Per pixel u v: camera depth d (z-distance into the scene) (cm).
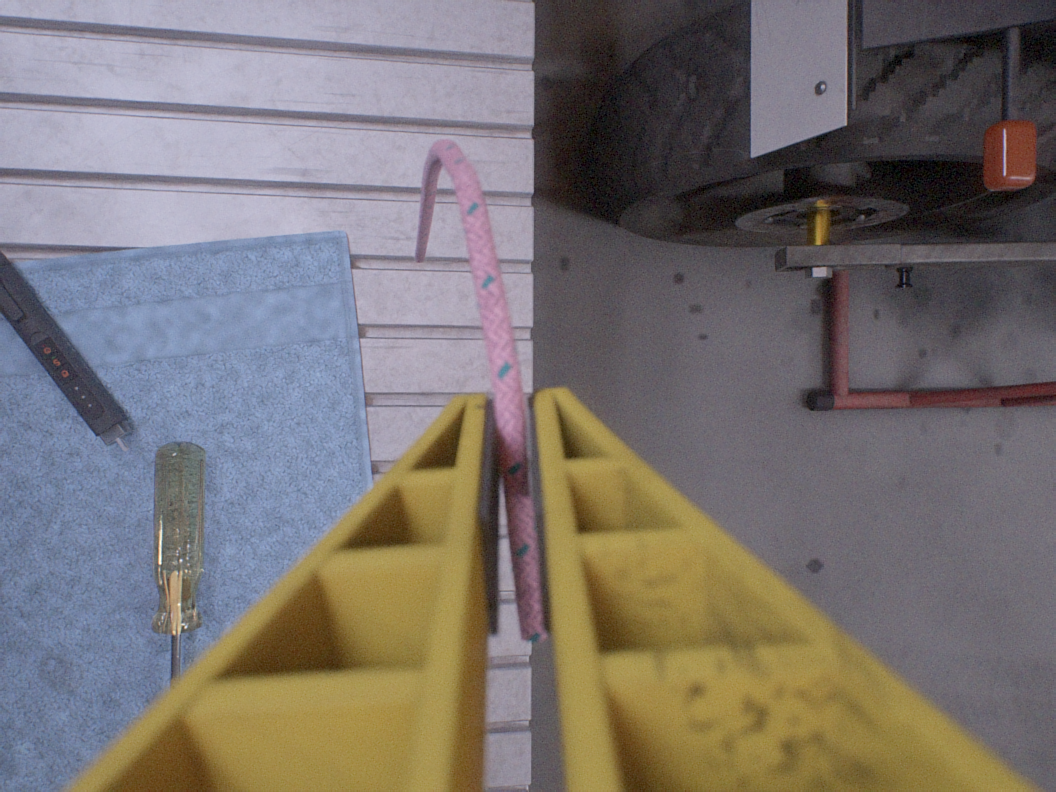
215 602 53.8
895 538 145.4
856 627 144.7
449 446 8.6
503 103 56.3
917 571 146.4
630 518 7.3
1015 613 150.0
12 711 51.9
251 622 5.2
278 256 53.7
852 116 75.7
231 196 53.5
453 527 6.3
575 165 133.4
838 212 105.3
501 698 57.7
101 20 51.8
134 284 52.3
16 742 52.0
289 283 53.9
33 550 51.8
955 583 147.7
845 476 143.4
